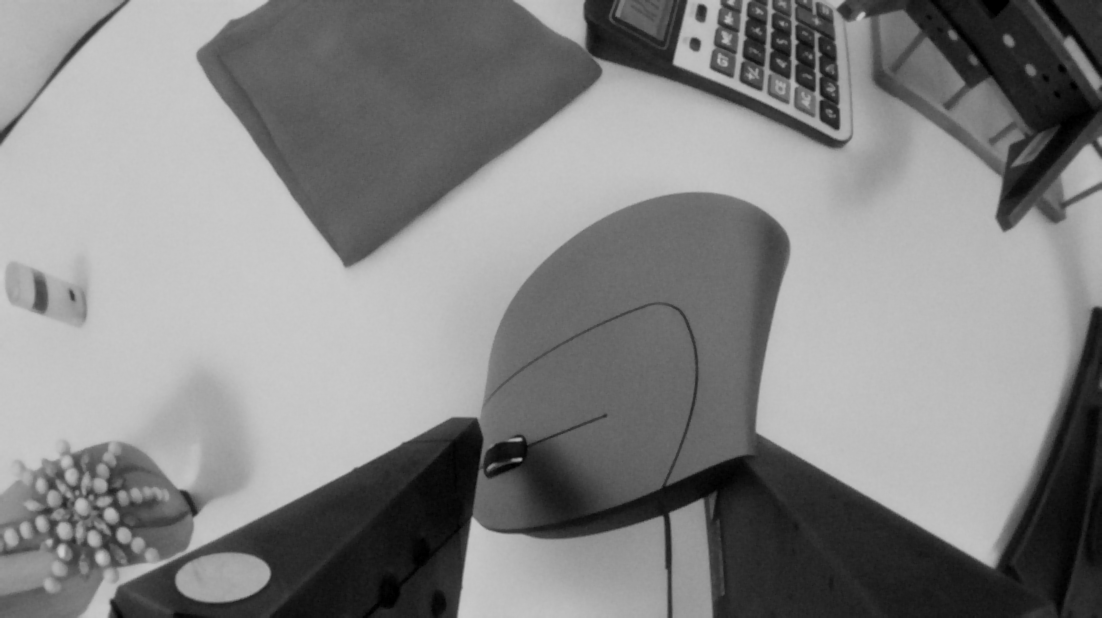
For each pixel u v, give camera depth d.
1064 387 0.239
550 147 0.269
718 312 0.109
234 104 0.263
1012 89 0.130
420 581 0.076
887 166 0.274
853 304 0.252
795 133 0.276
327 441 0.233
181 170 0.268
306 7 0.286
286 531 0.054
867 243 0.261
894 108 0.287
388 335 0.245
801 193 0.267
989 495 0.223
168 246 0.256
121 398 0.234
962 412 0.237
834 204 0.266
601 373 0.116
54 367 0.236
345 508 0.063
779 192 0.266
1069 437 0.205
